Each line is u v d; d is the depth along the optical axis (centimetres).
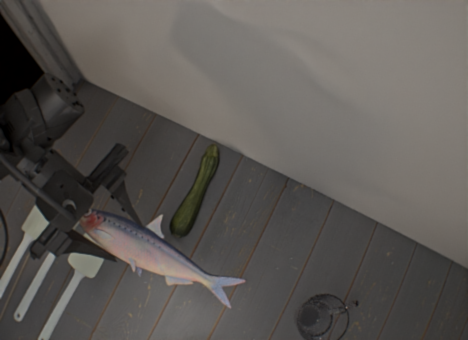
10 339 64.9
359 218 71.0
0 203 71.5
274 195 72.1
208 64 48.0
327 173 61.8
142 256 47.2
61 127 39.3
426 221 58.5
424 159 42.4
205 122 67.7
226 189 72.3
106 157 45.9
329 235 70.2
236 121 60.6
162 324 66.3
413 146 41.2
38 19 56.2
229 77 48.5
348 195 66.0
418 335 65.2
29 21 55.4
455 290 67.2
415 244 69.7
